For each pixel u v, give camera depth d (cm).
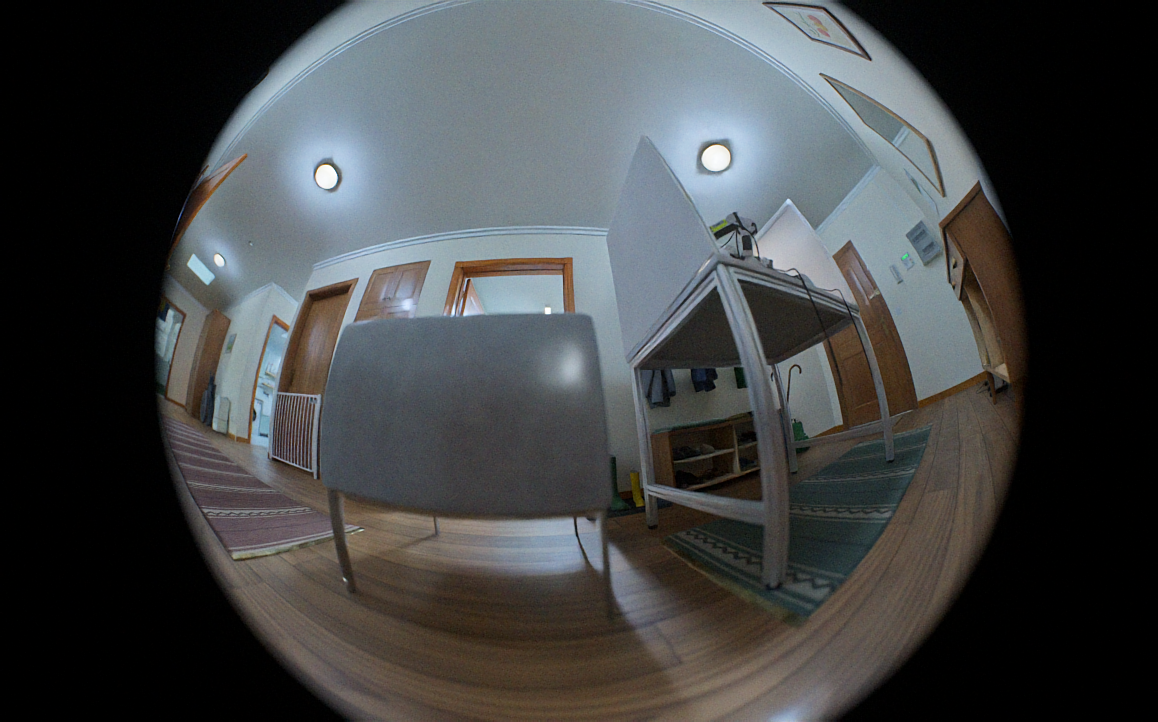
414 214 176.0
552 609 37.8
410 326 46.8
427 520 96.0
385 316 172.9
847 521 37.0
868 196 115.1
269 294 144.4
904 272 100.4
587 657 21.4
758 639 16.1
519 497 39.1
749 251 76.9
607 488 42.9
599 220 227.6
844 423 192.8
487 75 77.3
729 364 130.4
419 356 44.3
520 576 54.2
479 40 48.4
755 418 44.6
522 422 43.7
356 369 39.8
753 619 21.9
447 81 71.5
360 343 42.3
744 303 51.2
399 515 92.8
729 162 153.6
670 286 77.4
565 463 42.7
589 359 51.4
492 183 169.7
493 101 98.8
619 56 74.6
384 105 65.9
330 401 35.6
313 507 55.4
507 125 120.9
